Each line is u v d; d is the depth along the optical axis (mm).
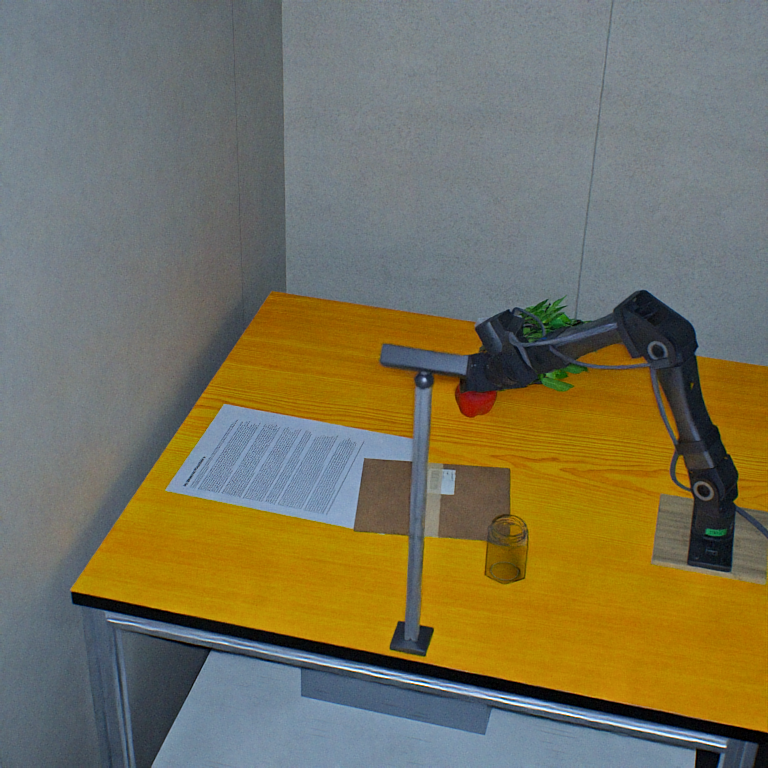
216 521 2405
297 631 2177
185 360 2735
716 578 2315
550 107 2998
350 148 3164
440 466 2556
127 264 2359
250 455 2573
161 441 2667
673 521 2423
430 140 3106
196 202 2660
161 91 2395
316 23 3021
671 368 2259
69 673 2378
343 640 2163
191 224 2650
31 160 1947
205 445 2596
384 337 2950
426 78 3029
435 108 3062
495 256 3225
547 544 2378
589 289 3213
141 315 2461
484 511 2445
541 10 2888
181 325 2681
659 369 2275
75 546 2319
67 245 2108
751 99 2884
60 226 2074
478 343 2941
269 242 3200
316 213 3277
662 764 2663
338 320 3006
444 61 2998
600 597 2266
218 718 2730
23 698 2200
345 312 3036
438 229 3223
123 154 2271
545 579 2300
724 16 2806
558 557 2349
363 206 3237
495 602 2248
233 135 2821
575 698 2088
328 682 2743
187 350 2738
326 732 2707
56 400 2154
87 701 2483
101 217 2220
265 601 2234
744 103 2892
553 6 2878
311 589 2262
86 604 2251
